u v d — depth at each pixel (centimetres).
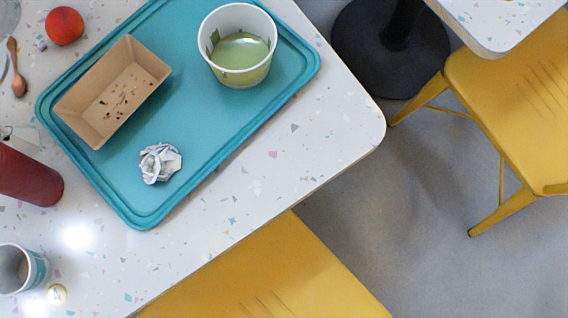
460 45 150.0
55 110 58.9
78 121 60.6
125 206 58.6
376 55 144.3
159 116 62.4
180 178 60.3
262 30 61.7
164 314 85.2
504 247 133.4
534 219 135.6
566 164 93.9
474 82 98.3
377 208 135.9
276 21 65.0
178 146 61.4
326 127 62.8
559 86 98.7
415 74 144.0
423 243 133.5
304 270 87.9
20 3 67.3
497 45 66.6
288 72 64.3
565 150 94.8
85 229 58.8
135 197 59.6
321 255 88.1
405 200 136.6
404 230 134.3
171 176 60.4
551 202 137.1
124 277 57.4
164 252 58.3
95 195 60.0
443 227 134.7
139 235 58.8
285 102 63.6
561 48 101.3
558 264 132.2
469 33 67.1
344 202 136.2
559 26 102.6
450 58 99.1
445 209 136.1
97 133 61.3
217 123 62.3
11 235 58.3
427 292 129.9
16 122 62.3
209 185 60.6
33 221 58.9
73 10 62.6
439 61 145.8
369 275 131.0
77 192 60.0
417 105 119.4
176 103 62.9
